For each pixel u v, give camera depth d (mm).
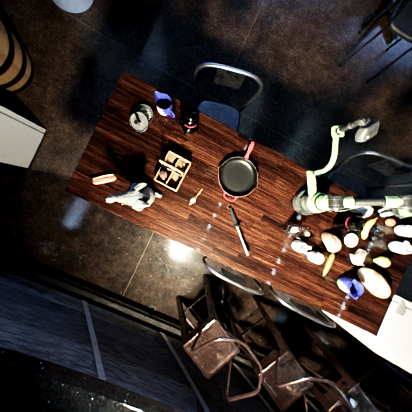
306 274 1356
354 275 1386
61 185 2069
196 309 2214
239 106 2220
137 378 1524
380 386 2412
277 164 1325
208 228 1292
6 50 1702
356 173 2354
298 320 2248
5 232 2032
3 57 1696
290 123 2275
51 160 2057
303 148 2293
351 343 2379
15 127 1737
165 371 1691
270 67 2243
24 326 1531
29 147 1940
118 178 1237
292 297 2310
